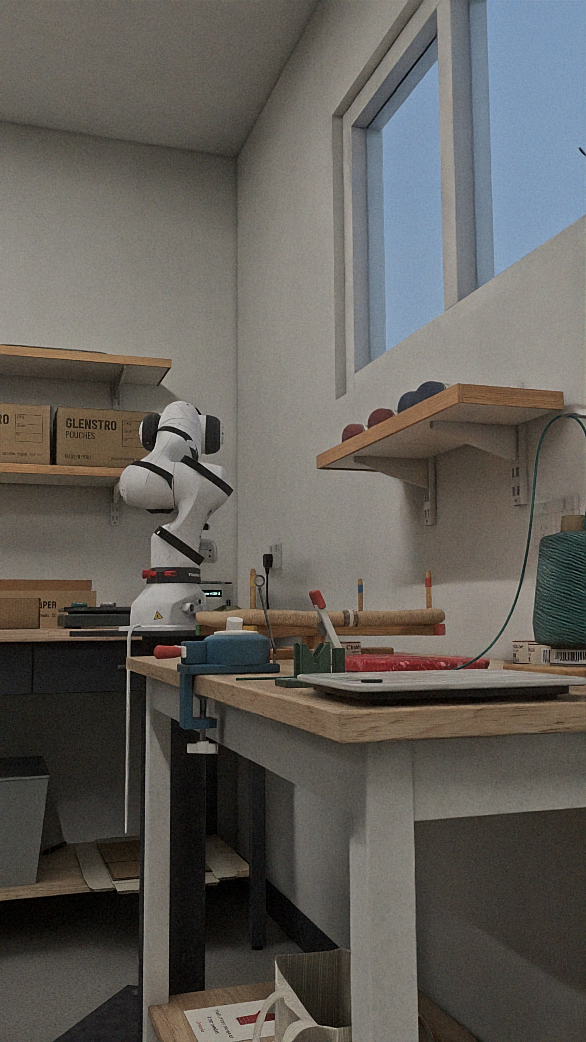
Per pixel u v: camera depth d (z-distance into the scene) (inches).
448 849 70.71
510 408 56.88
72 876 105.18
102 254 132.98
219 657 47.55
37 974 95.92
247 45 113.66
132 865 107.36
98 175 133.99
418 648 76.56
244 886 125.73
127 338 132.86
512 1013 61.64
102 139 134.73
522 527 61.93
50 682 98.20
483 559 66.76
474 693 30.05
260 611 57.39
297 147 111.90
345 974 53.62
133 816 126.32
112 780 125.94
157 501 83.26
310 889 100.51
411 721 28.24
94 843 119.39
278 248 118.52
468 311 72.34
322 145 103.09
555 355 58.78
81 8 106.66
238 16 108.22
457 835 69.42
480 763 30.59
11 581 118.17
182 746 79.85
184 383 134.81
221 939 105.90
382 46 88.45
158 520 131.56
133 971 96.48
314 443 103.06
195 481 82.88
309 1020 46.44
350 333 96.62
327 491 98.61
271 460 119.07
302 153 109.96
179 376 134.68
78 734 125.18
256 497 125.49
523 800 30.94
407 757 29.56
